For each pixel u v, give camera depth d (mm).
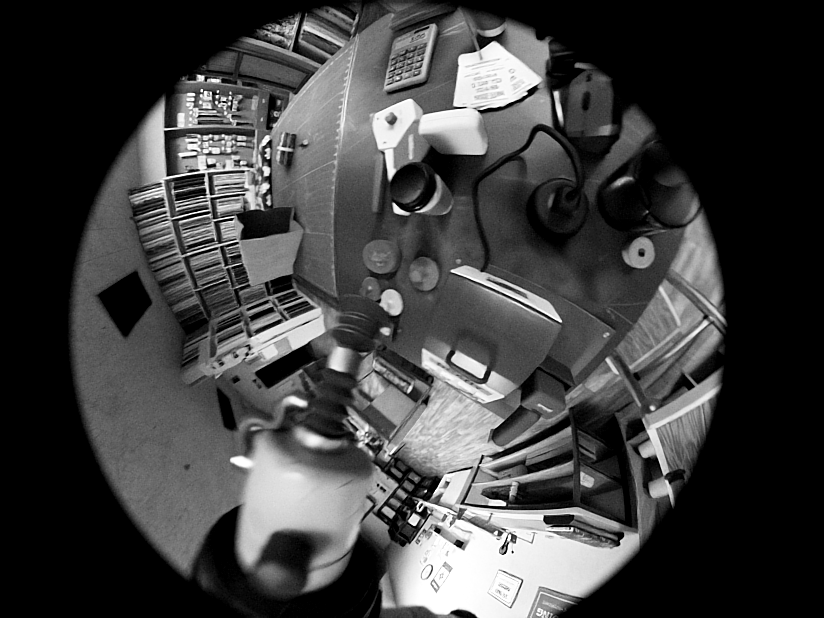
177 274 1224
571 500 515
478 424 1589
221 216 1472
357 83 129
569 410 807
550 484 600
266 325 2307
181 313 1470
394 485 4156
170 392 791
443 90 95
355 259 405
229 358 1686
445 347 210
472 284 166
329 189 346
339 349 52
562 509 308
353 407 1308
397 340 437
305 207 454
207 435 1089
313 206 423
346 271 452
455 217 214
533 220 138
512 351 151
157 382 636
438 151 158
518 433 181
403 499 3762
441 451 2472
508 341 150
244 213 366
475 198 176
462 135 106
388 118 138
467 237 219
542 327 128
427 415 2182
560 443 752
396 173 142
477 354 181
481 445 1706
